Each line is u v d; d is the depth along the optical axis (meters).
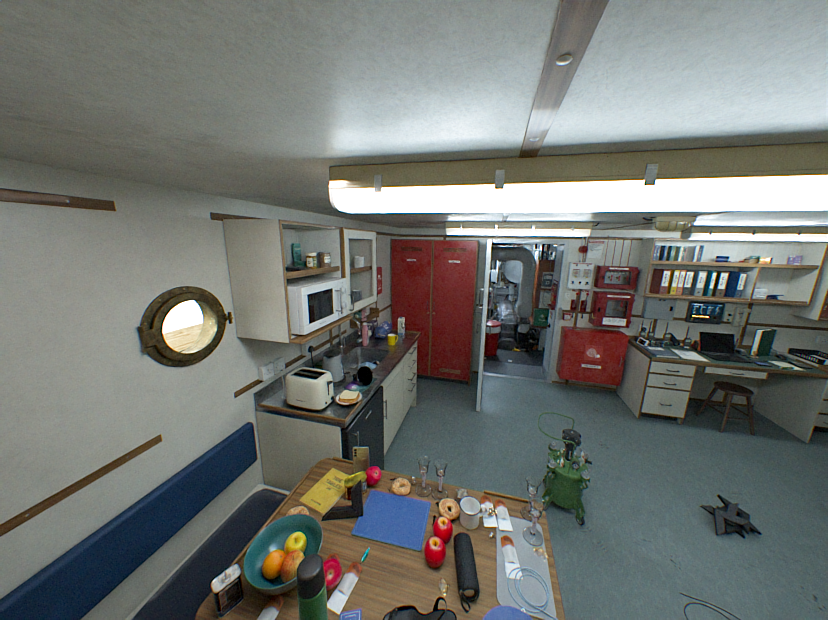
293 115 0.483
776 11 0.253
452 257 3.532
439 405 3.385
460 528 1.171
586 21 0.264
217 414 1.471
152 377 1.172
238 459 1.553
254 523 1.450
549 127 0.501
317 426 1.616
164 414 1.226
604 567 1.707
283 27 0.284
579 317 3.736
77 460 0.971
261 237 1.383
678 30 0.277
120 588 1.116
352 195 0.801
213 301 1.375
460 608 0.914
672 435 2.927
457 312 3.659
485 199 0.721
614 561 1.741
